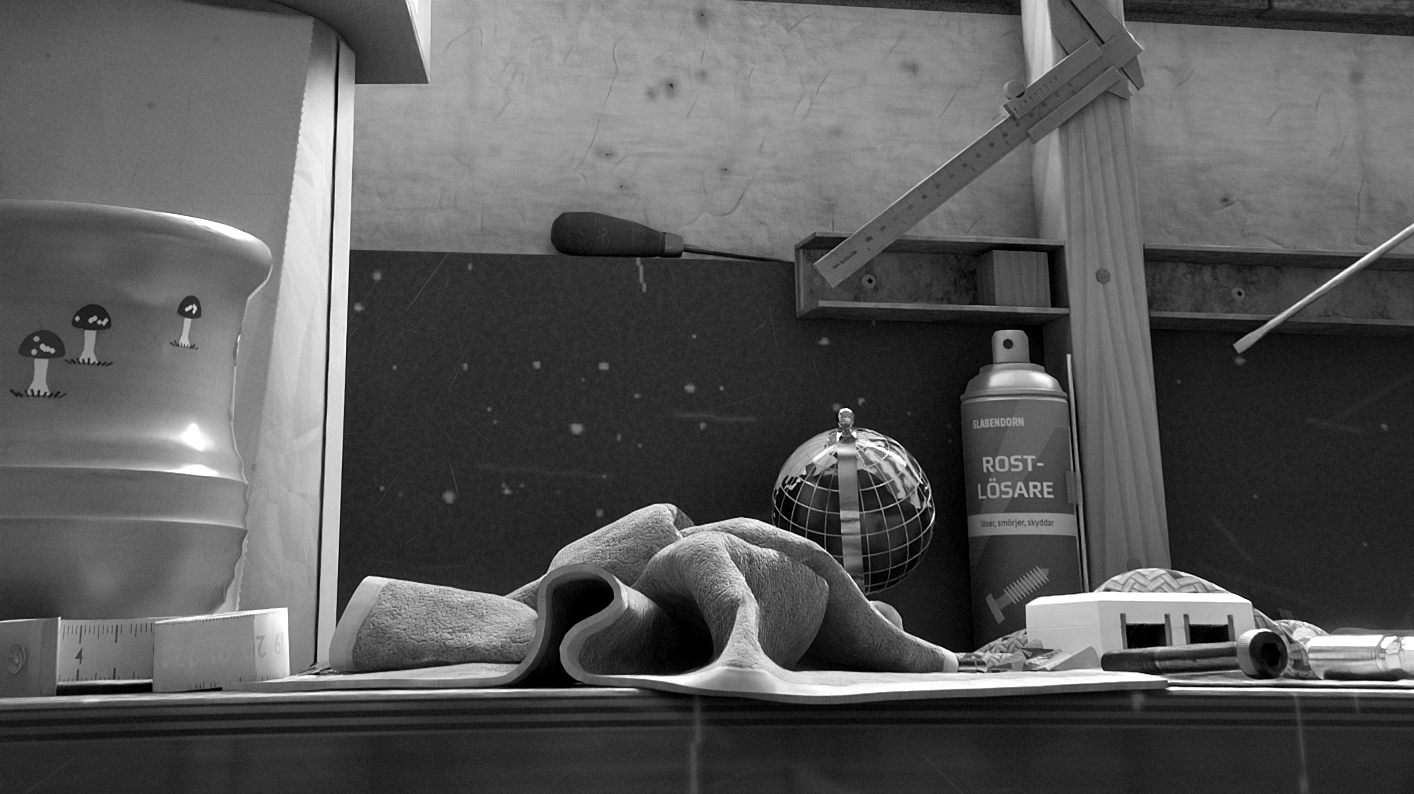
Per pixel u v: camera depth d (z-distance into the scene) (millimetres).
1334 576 1218
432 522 1127
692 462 1162
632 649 623
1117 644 701
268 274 792
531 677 599
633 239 1186
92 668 669
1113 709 583
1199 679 689
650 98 1239
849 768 565
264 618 652
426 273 1162
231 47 939
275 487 917
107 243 714
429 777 544
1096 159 1214
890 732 570
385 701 547
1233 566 1207
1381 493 1237
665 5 1257
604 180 1219
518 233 1201
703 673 561
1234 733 588
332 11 984
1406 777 594
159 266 730
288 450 927
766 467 1170
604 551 687
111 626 676
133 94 913
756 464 1169
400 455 1133
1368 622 1214
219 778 534
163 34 927
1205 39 1321
